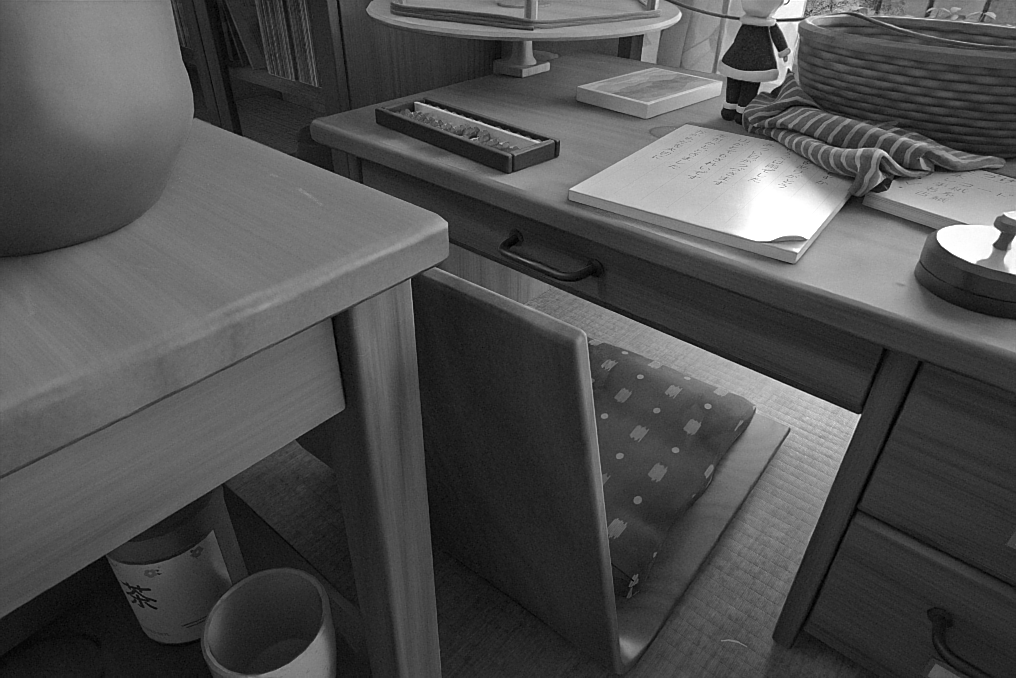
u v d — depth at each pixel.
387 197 0.243
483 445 0.364
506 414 0.317
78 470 0.182
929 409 0.415
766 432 0.798
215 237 0.214
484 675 0.561
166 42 0.203
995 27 0.667
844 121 0.574
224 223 0.223
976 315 0.387
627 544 0.625
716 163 0.571
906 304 0.397
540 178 0.562
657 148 0.603
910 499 0.449
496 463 0.370
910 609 0.485
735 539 0.682
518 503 0.391
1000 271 0.376
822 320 0.413
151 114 0.196
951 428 0.411
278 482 0.738
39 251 0.202
